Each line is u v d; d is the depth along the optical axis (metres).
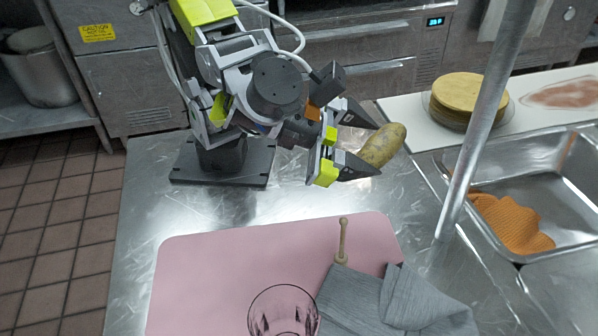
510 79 0.960
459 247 0.611
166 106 1.994
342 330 0.513
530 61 2.409
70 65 1.823
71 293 1.576
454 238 0.624
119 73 1.831
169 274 0.586
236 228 0.645
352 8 1.964
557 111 0.861
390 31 1.954
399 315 0.506
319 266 0.589
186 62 0.620
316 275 0.578
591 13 2.270
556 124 0.828
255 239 0.628
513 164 0.830
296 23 1.845
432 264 0.591
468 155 0.503
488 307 0.540
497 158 0.808
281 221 0.658
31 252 1.725
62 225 1.830
